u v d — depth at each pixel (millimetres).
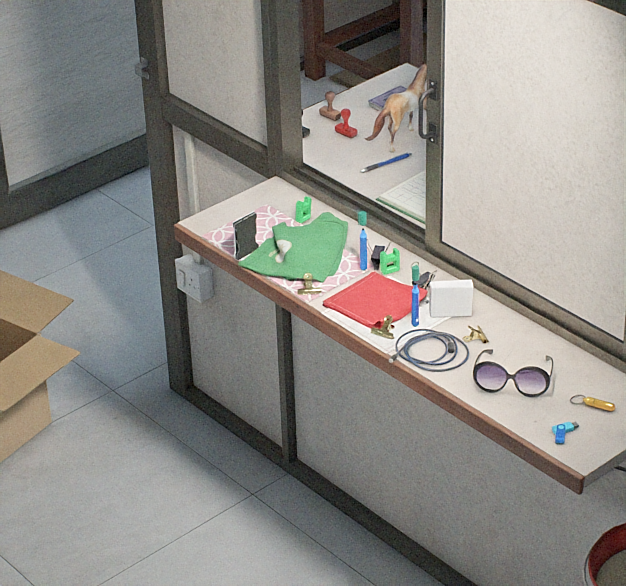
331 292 3827
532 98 3476
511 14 3427
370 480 4494
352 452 4505
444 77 3647
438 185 3793
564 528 3966
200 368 4924
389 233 3977
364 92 4546
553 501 3957
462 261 3835
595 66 3313
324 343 4402
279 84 4067
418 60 6074
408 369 3600
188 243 4045
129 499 4669
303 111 4474
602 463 3349
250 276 3902
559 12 3328
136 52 5825
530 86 3466
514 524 4103
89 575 4441
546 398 3512
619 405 3489
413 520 4418
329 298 3807
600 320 3584
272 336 4573
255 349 4662
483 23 3496
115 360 5162
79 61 5682
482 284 3800
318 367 4467
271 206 4115
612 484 3779
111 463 4789
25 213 5769
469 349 3649
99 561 4481
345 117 4339
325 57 6419
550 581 4086
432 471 4269
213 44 4248
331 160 4276
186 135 4470
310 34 6412
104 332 5275
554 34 3361
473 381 3563
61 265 5570
